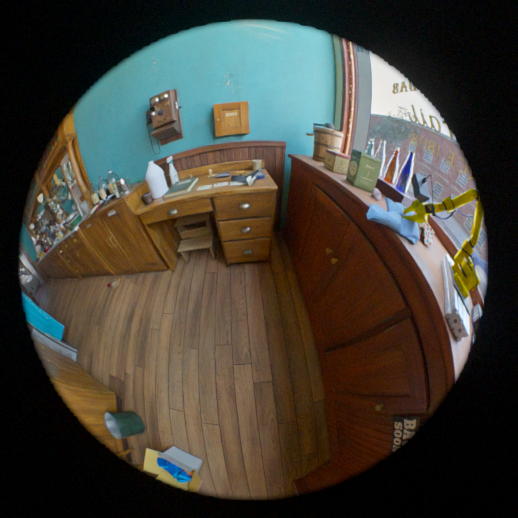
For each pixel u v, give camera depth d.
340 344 0.590
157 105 0.434
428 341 0.120
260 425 0.515
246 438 0.437
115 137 0.565
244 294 1.218
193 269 1.411
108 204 0.723
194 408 0.580
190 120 0.740
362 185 0.453
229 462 0.259
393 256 0.297
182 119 0.713
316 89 0.536
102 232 0.858
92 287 1.202
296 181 1.048
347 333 0.519
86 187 0.735
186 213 0.903
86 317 0.878
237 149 1.024
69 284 1.175
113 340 0.812
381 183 0.468
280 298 1.183
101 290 1.186
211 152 1.012
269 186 0.839
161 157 0.933
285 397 0.656
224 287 1.268
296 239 1.267
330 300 0.713
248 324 1.043
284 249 1.559
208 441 0.392
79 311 0.897
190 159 1.024
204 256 1.526
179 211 0.881
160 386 0.651
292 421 0.518
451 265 0.114
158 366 0.762
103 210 0.700
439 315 0.099
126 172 0.907
